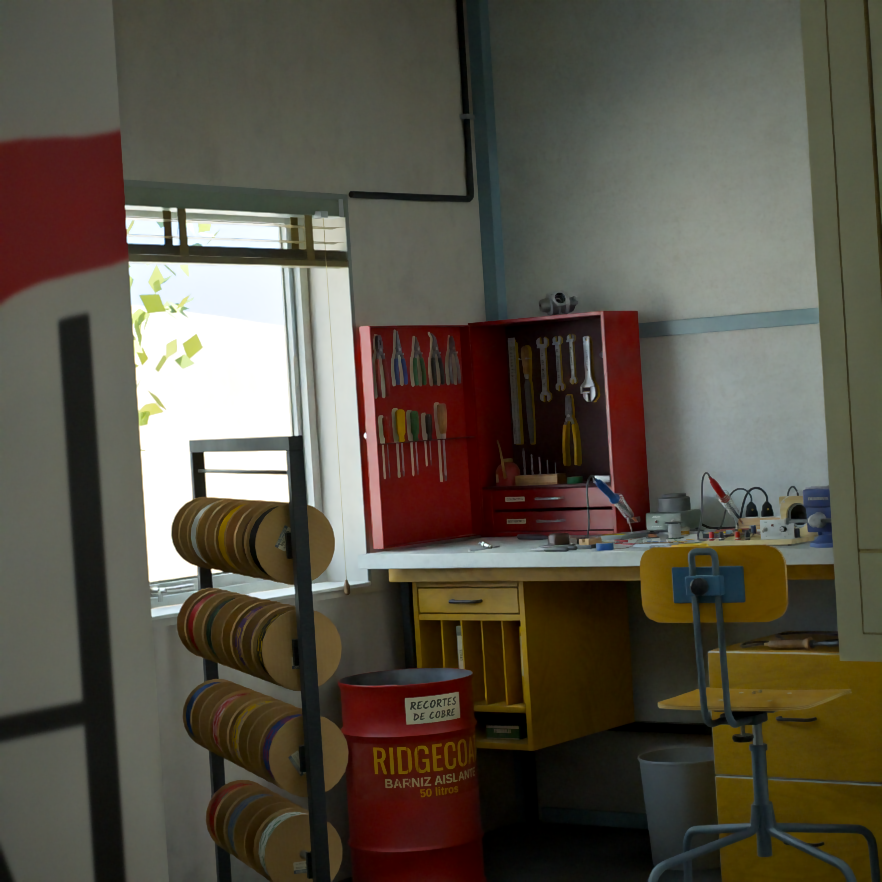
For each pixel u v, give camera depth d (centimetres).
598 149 665.3
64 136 41.5
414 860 583.5
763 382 635.9
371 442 627.7
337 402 637.5
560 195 674.2
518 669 624.2
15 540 40.1
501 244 686.9
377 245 644.5
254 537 373.6
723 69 638.8
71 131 41.7
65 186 41.5
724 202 640.6
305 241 620.3
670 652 658.7
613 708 647.5
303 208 615.8
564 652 627.9
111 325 42.3
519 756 687.2
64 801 40.8
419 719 583.3
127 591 42.4
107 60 42.5
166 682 566.0
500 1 683.9
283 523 371.5
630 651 667.1
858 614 155.6
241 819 398.7
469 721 594.1
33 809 40.2
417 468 644.1
